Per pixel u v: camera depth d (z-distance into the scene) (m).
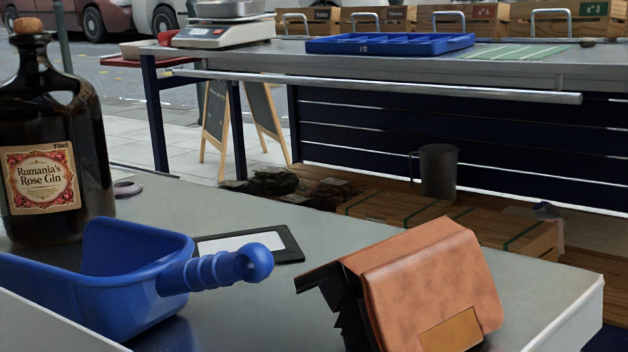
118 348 0.344
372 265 0.455
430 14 2.276
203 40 2.434
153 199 0.847
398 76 2.323
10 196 0.700
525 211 2.476
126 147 5.002
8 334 0.420
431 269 0.470
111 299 0.496
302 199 2.536
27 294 0.548
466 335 0.474
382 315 0.439
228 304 0.570
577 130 2.489
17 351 0.416
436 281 0.470
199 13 2.559
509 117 2.639
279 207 0.787
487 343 0.489
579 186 2.532
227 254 0.469
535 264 0.604
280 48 2.365
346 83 2.015
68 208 0.707
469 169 2.800
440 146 2.722
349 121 3.136
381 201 2.374
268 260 0.452
